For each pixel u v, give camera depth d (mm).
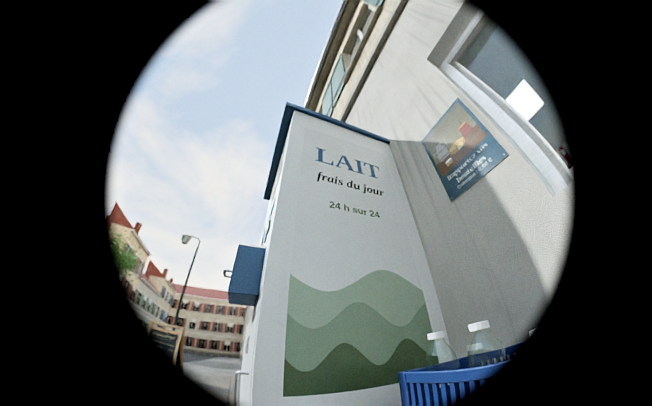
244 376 727
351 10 3871
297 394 467
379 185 1156
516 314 542
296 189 890
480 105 966
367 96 2141
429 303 810
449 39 1173
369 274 782
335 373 534
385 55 1923
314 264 716
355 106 2441
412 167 1206
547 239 516
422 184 1096
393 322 700
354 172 1134
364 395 521
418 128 1227
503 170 697
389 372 588
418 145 1196
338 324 625
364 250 841
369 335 640
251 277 759
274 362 496
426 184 1068
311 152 1085
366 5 3385
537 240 544
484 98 948
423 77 1273
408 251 939
